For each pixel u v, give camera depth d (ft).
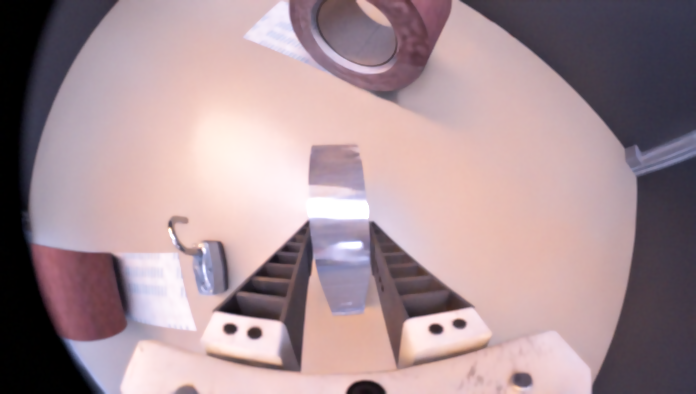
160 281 0.427
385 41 0.754
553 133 1.041
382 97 0.821
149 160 0.514
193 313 0.445
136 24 0.561
